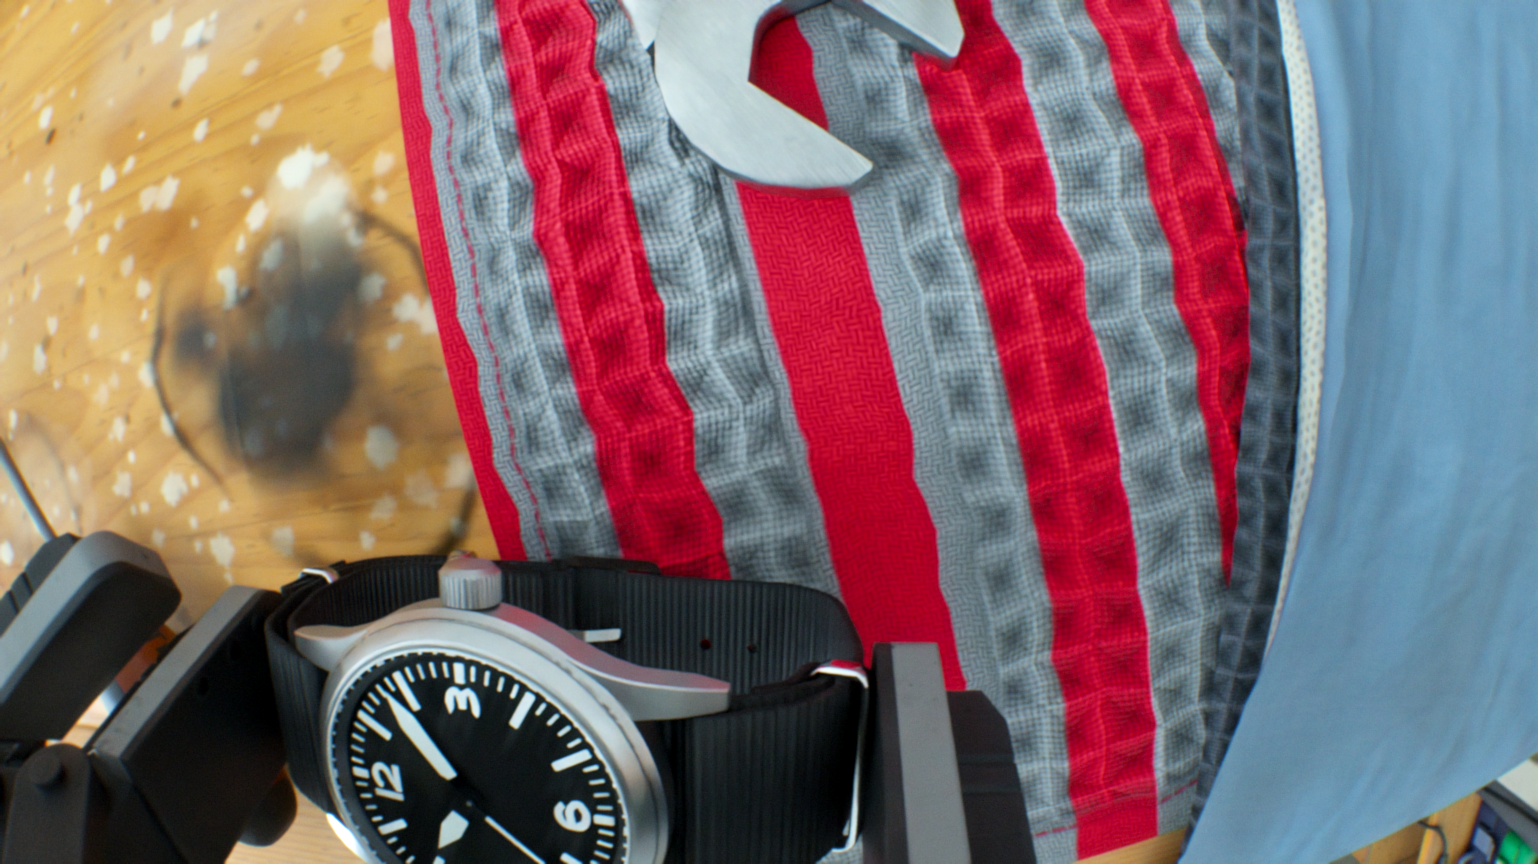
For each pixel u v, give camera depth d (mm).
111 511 137
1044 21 110
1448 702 106
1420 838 973
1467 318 99
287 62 123
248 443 130
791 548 122
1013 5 110
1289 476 109
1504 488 101
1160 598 118
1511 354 98
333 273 125
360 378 127
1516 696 104
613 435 122
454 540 129
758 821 75
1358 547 103
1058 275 114
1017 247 114
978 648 121
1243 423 110
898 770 69
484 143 118
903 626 122
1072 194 113
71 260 132
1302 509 103
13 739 70
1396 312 99
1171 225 112
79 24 126
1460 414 101
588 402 122
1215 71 108
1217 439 115
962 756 76
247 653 85
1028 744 122
